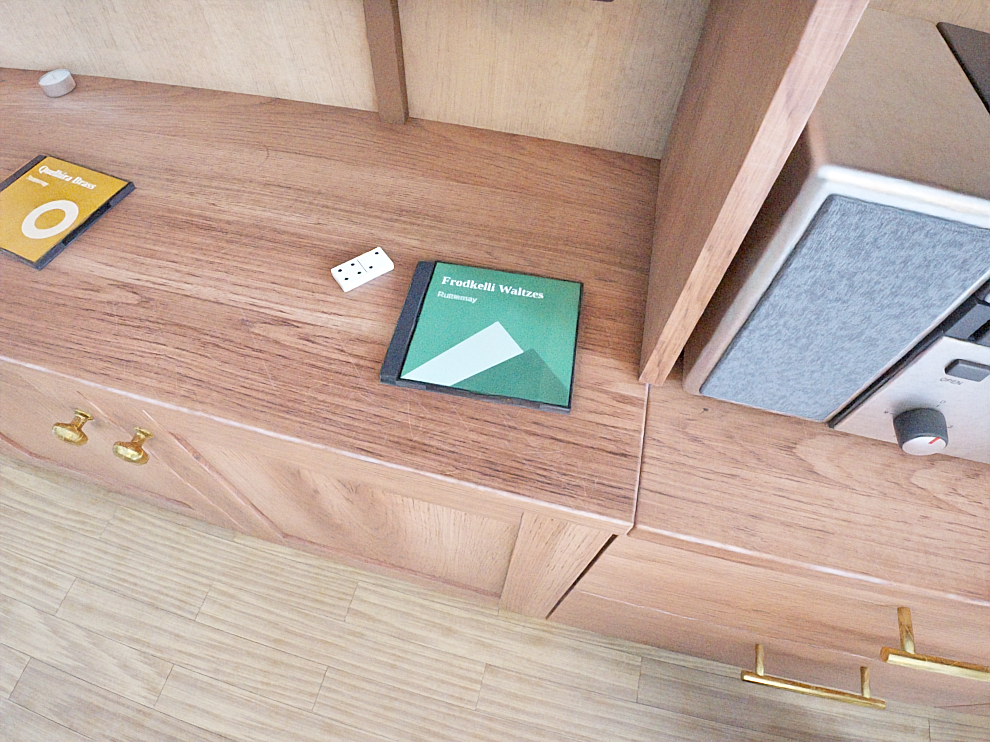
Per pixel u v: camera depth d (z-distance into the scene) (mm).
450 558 632
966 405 309
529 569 547
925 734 768
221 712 778
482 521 476
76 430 485
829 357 306
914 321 268
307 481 515
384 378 392
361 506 539
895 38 297
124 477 771
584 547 439
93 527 930
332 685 806
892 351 289
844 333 288
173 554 910
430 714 788
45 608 848
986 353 272
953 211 218
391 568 755
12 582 868
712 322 337
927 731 771
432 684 812
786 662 646
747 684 816
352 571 905
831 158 224
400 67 529
